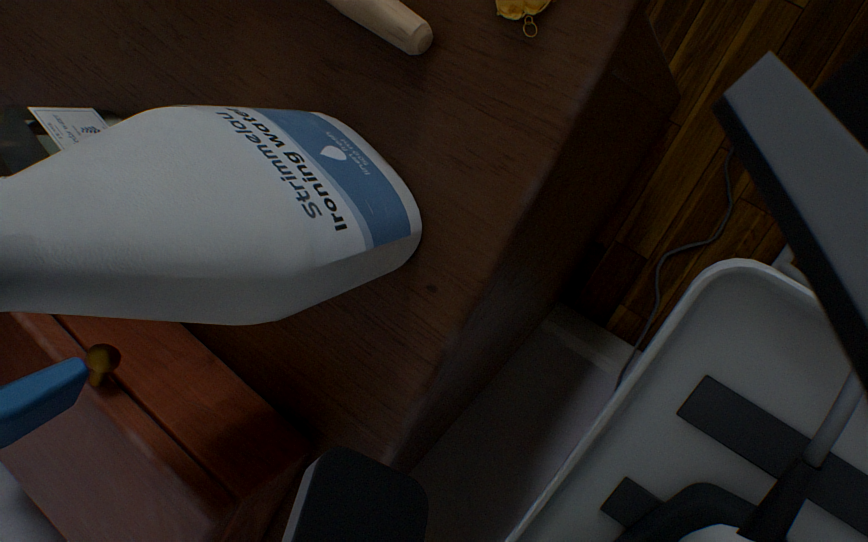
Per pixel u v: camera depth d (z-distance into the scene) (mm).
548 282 673
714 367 224
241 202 170
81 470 286
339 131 248
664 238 1037
